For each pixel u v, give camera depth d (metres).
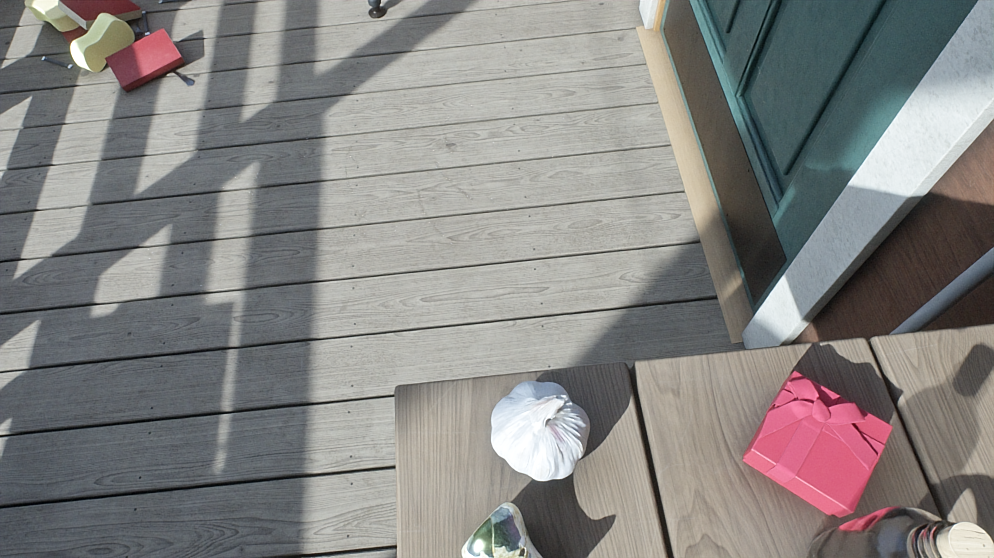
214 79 1.746
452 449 0.348
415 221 1.478
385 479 1.193
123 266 1.458
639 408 0.364
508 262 1.425
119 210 1.539
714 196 1.463
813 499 0.315
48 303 1.420
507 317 1.347
